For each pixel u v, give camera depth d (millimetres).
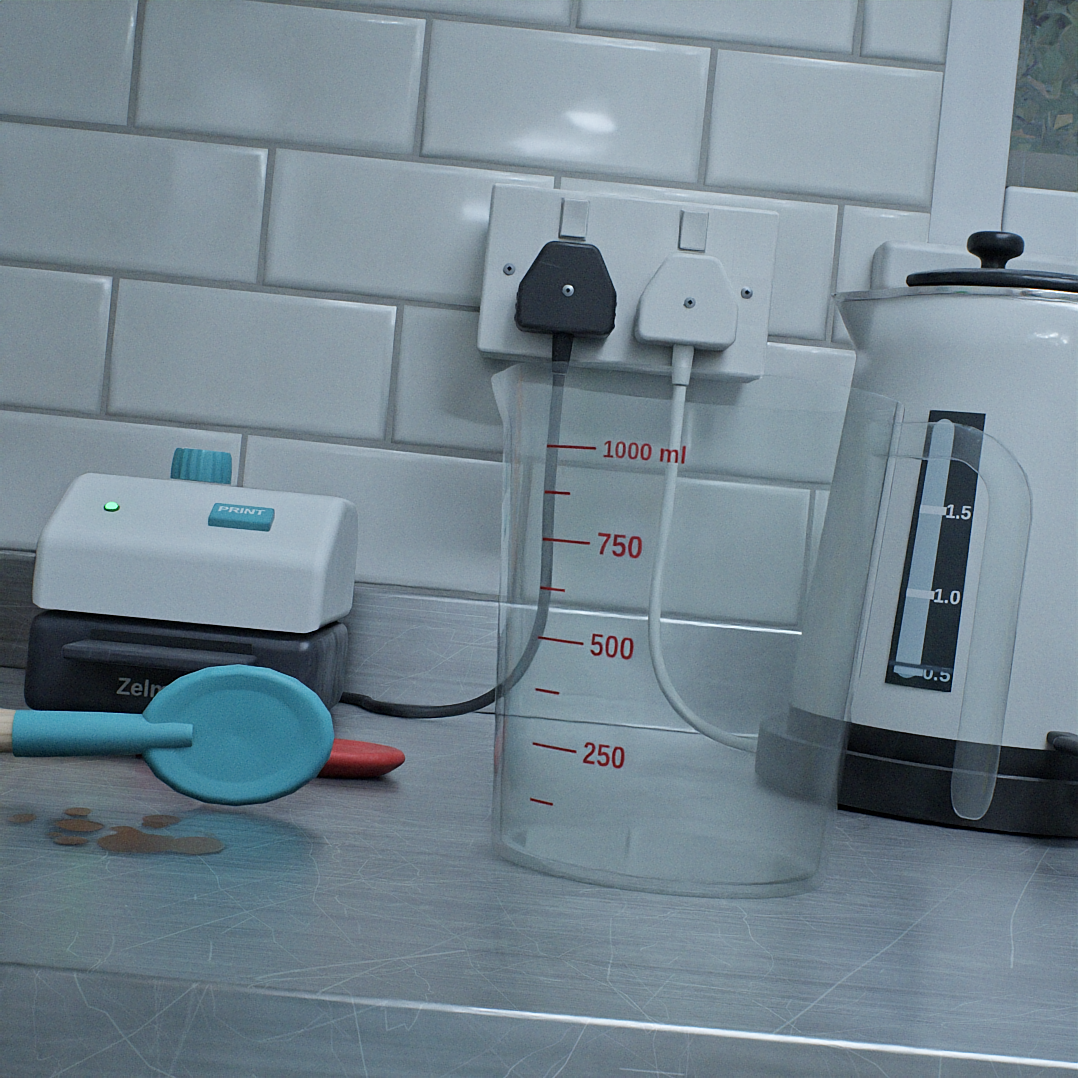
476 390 985
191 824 552
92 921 414
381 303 986
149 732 579
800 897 529
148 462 983
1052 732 711
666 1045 372
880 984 428
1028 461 721
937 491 730
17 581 971
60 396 982
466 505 986
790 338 990
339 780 675
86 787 602
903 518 738
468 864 530
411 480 986
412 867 517
